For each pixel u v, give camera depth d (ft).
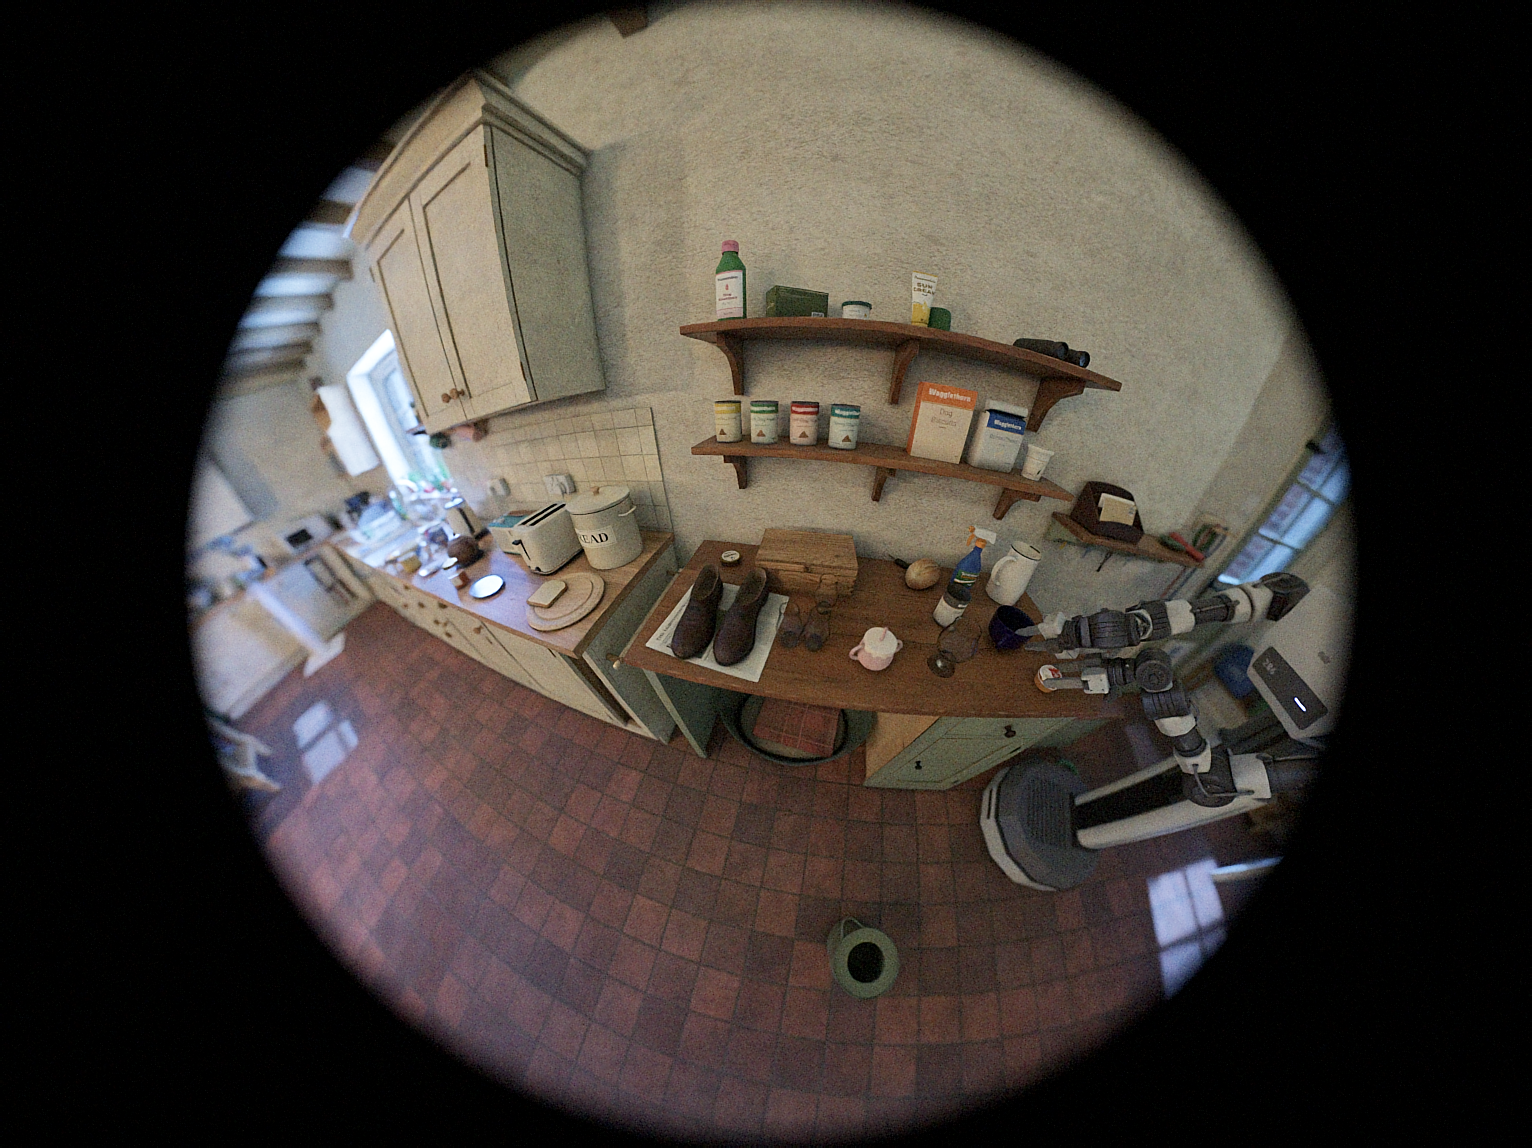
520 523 2.604
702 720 3.737
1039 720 1.713
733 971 1.656
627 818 3.011
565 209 1.261
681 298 1.932
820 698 1.810
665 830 2.949
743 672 1.967
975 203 1.055
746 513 3.236
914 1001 1.270
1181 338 0.981
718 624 2.341
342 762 2.208
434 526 3.559
